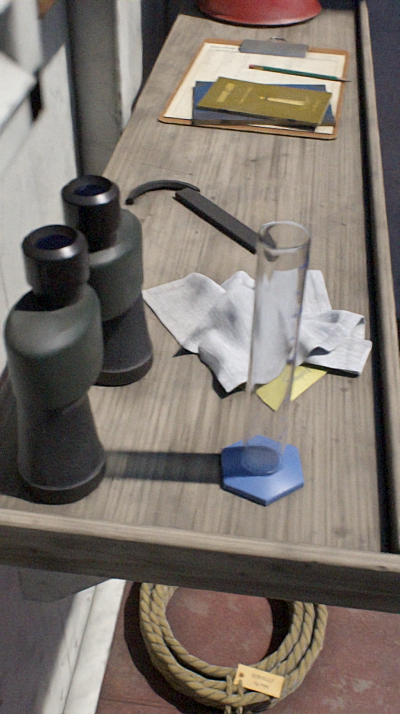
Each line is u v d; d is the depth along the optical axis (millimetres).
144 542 514
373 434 611
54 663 1207
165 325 705
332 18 1358
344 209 869
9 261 830
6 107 250
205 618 1443
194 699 1316
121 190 891
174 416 621
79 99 1018
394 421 597
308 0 1331
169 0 1603
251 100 1048
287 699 1331
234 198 883
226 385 635
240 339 674
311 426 616
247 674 1292
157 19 1537
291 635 1348
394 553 520
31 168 872
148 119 1035
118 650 1392
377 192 863
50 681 1192
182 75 1151
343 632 1427
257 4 1299
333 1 1430
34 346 472
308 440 604
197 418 620
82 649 1384
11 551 539
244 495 560
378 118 1790
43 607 1109
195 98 1062
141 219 845
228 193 891
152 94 1097
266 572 518
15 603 972
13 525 521
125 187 897
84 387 510
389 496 561
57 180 975
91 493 561
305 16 1331
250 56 1202
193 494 562
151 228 831
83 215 523
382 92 1752
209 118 1015
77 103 1022
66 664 1291
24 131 278
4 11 257
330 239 822
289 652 1349
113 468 579
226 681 1286
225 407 630
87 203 519
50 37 893
